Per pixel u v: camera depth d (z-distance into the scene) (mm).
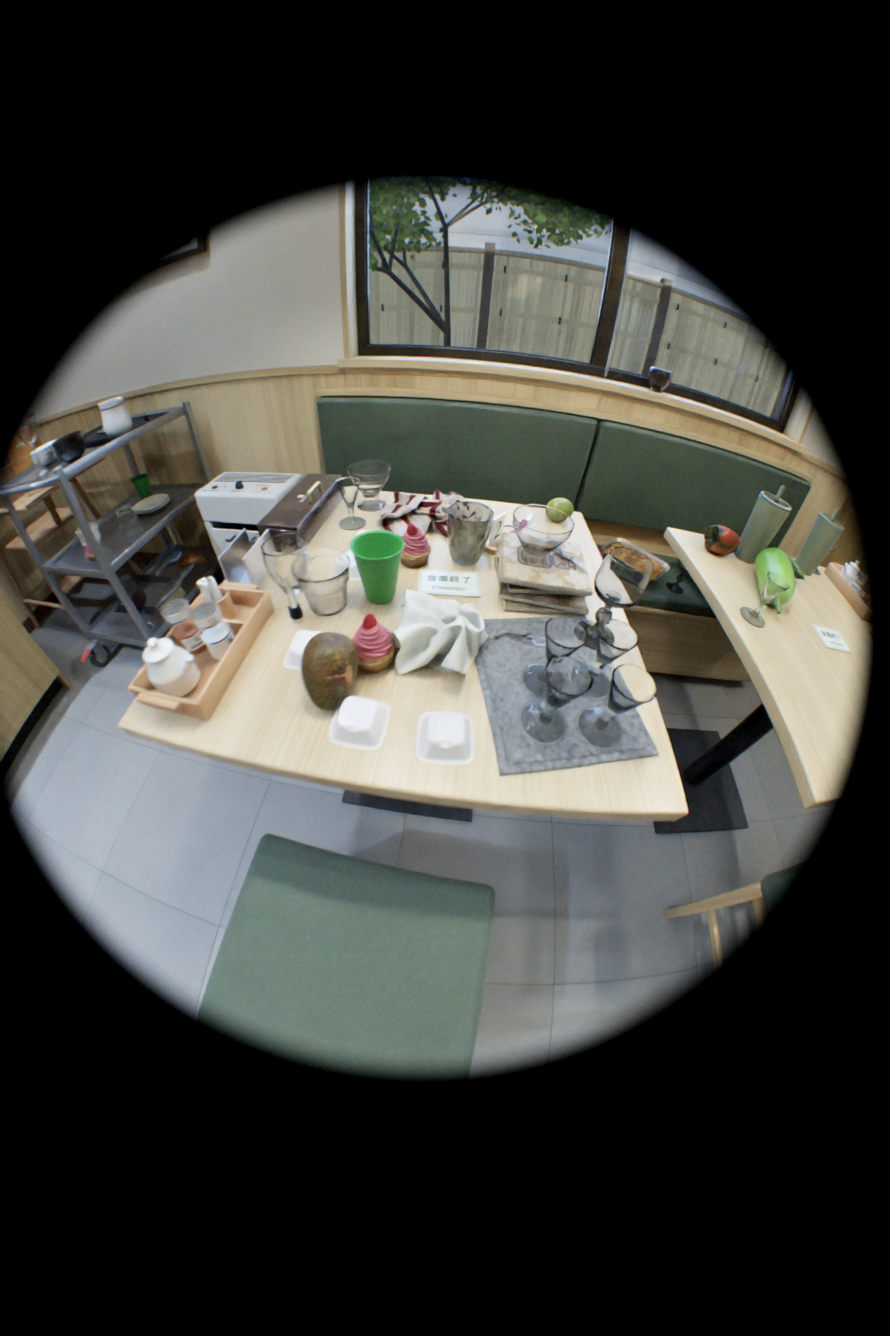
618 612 594
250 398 1202
